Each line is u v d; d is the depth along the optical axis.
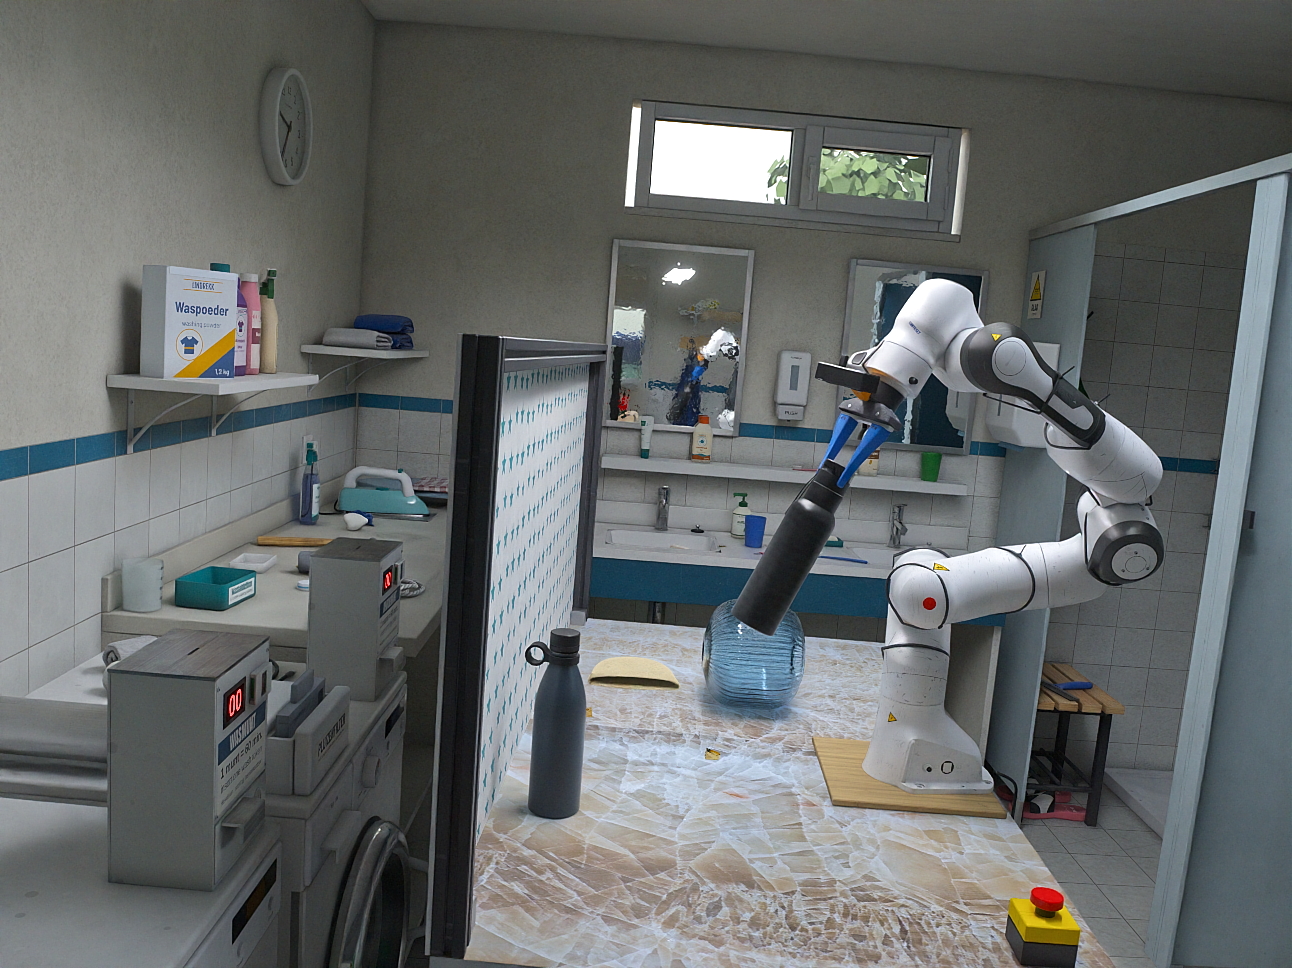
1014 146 3.693
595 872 1.428
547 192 3.697
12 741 1.413
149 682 1.131
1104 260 3.743
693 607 3.883
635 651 2.493
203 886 1.160
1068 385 1.512
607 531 3.647
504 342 1.145
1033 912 1.298
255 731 1.269
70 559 1.894
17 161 1.634
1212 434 3.824
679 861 1.479
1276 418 2.328
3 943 1.026
